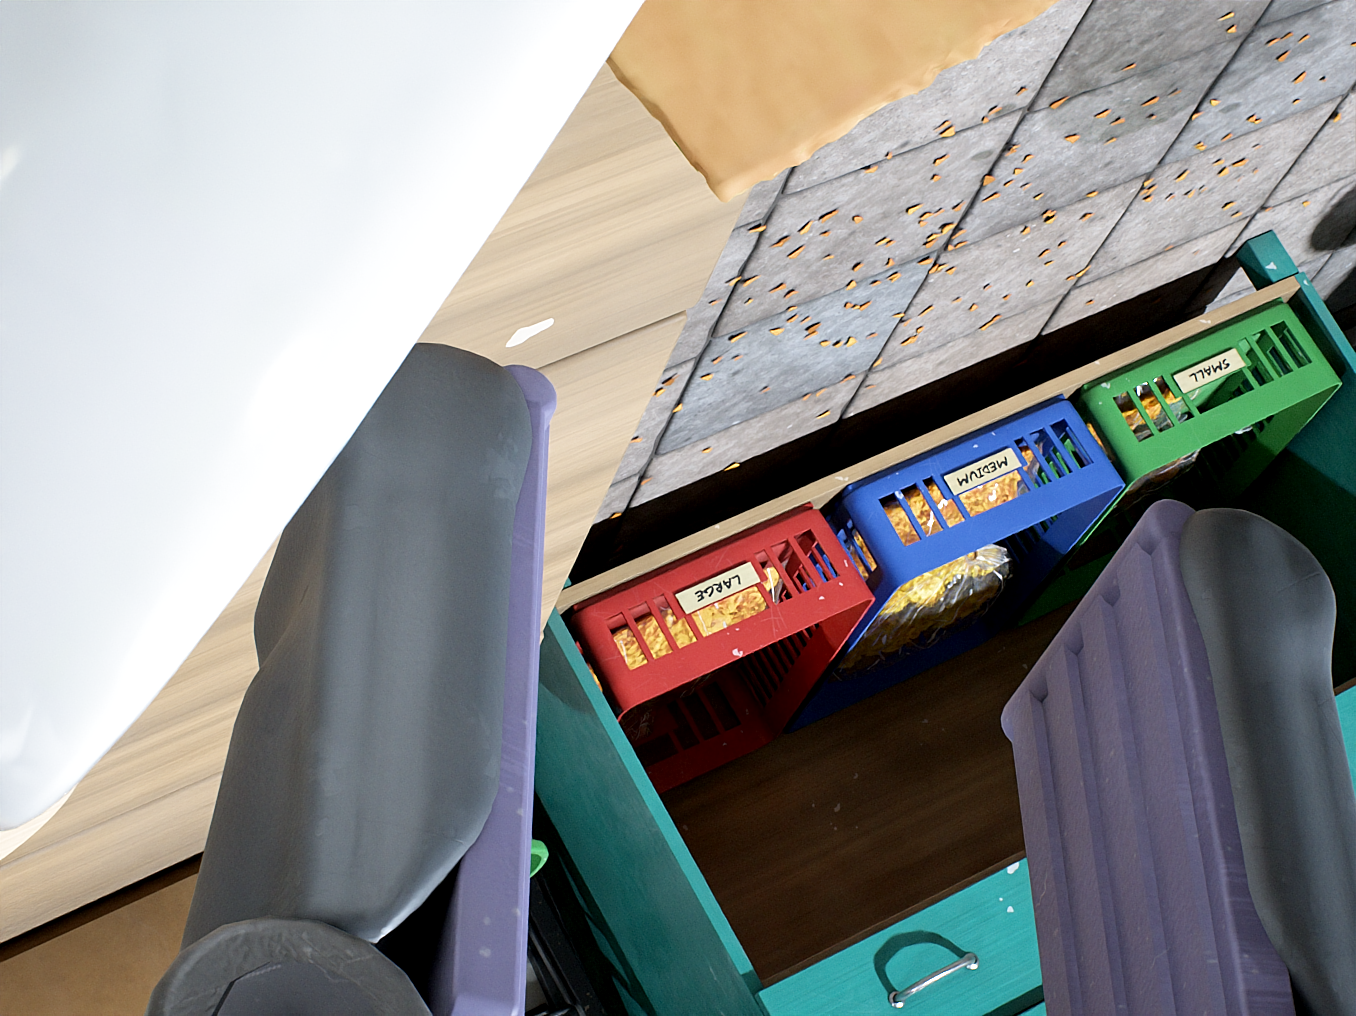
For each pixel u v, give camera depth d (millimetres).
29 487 86
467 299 401
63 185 81
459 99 79
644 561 3321
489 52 78
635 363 460
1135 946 170
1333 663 3948
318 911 143
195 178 80
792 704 3726
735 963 3146
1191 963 163
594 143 375
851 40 228
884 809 3884
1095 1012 174
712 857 3802
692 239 424
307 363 82
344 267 80
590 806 3381
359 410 83
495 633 156
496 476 162
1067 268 3410
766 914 3785
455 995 142
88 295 82
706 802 3832
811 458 3592
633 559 3596
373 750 149
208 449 83
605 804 3328
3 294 83
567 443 479
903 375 3469
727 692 3853
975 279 3268
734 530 3363
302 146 79
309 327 81
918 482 3440
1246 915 162
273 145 79
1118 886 176
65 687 91
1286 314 3658
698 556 3347
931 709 3960
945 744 3943
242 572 87
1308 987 159
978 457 3474
